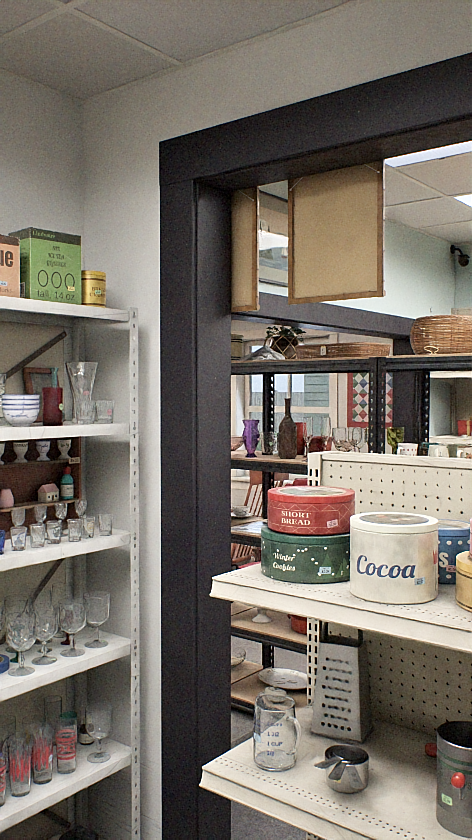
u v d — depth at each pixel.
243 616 4.041
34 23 2.058
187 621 2.363
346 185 2.202
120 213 2.529
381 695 1.651
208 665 2.403
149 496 2.481
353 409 5.583
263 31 2.113
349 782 1.338
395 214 4.276
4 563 2.032
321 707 1.568
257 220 2.405
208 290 2.362
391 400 5.390
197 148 2.281
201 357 2.343
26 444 2.354
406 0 1.873
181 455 2.360
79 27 2.092
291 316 3.612
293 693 3.941
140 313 2.483
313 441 3.937
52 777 2.268
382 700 1.650
